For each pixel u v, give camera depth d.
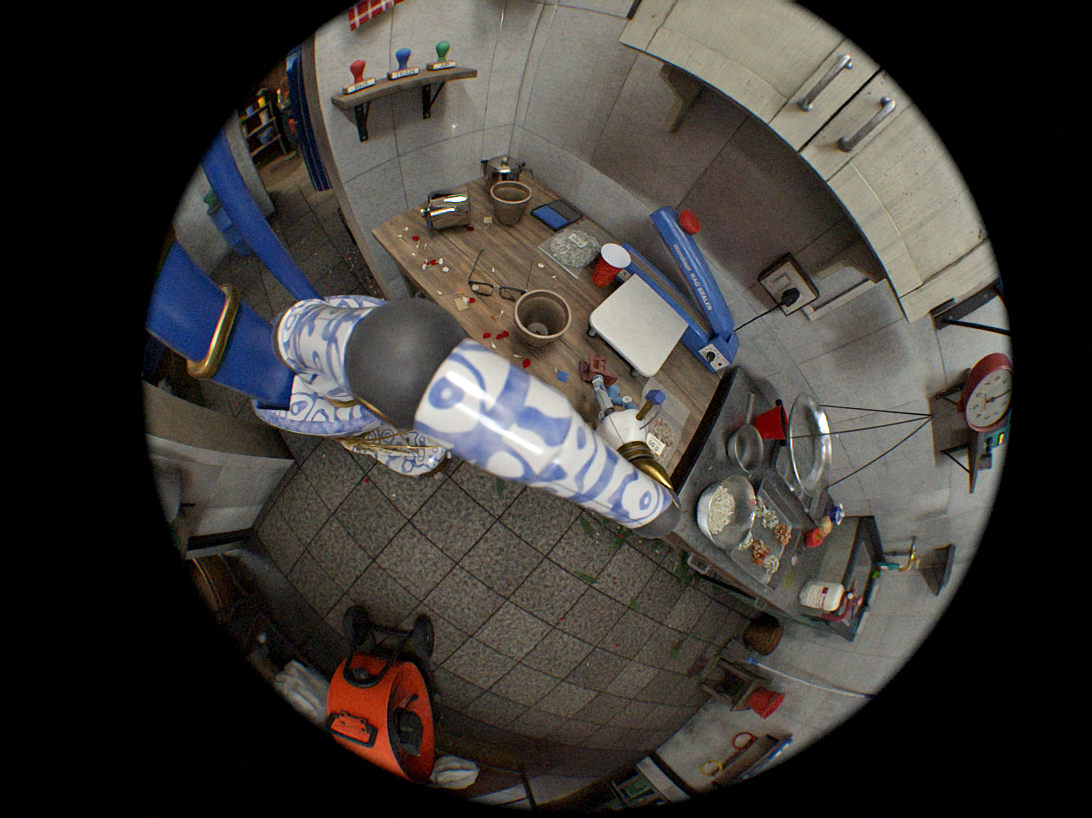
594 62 0.352
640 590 1.124
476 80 0.382
